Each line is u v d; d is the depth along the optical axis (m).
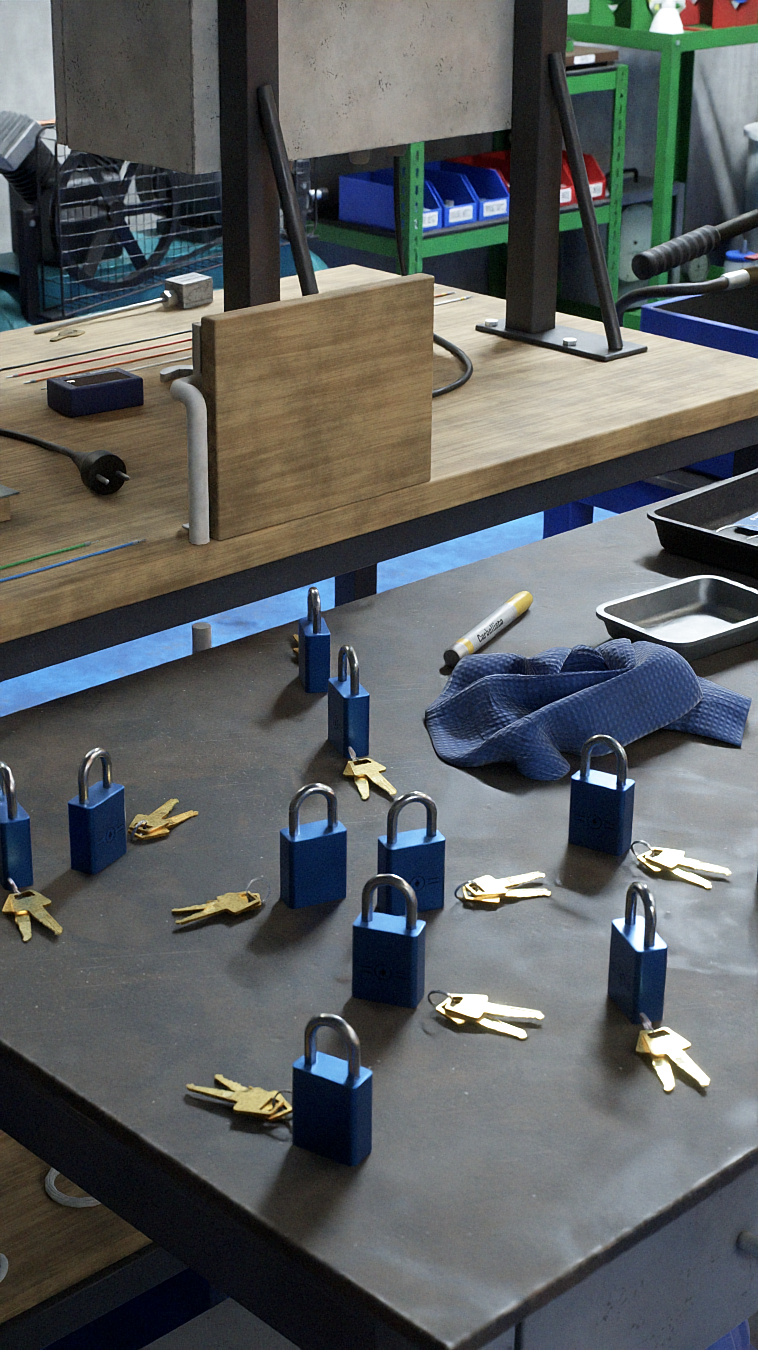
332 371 1.776
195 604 1.769
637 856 1.373
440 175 5.087
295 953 1.261
